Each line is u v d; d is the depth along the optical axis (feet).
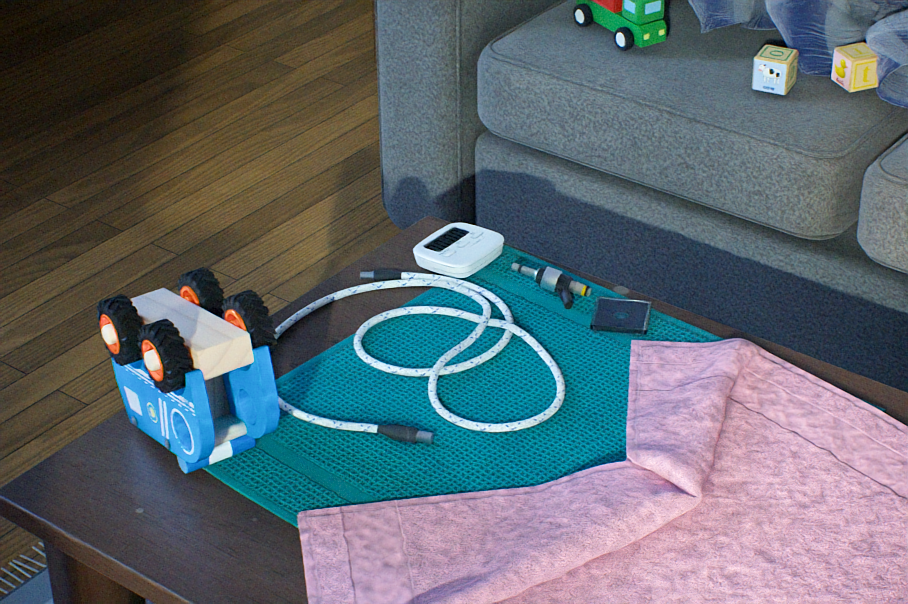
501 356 5.210
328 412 4.989
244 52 10.582
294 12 11.061
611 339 5.278
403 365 5.177
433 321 5.368
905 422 4.936
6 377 7.815
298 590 4.389
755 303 7.041
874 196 6.395
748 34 7.309
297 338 5.314
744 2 7.227
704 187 6.825
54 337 8.074
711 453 4.714
